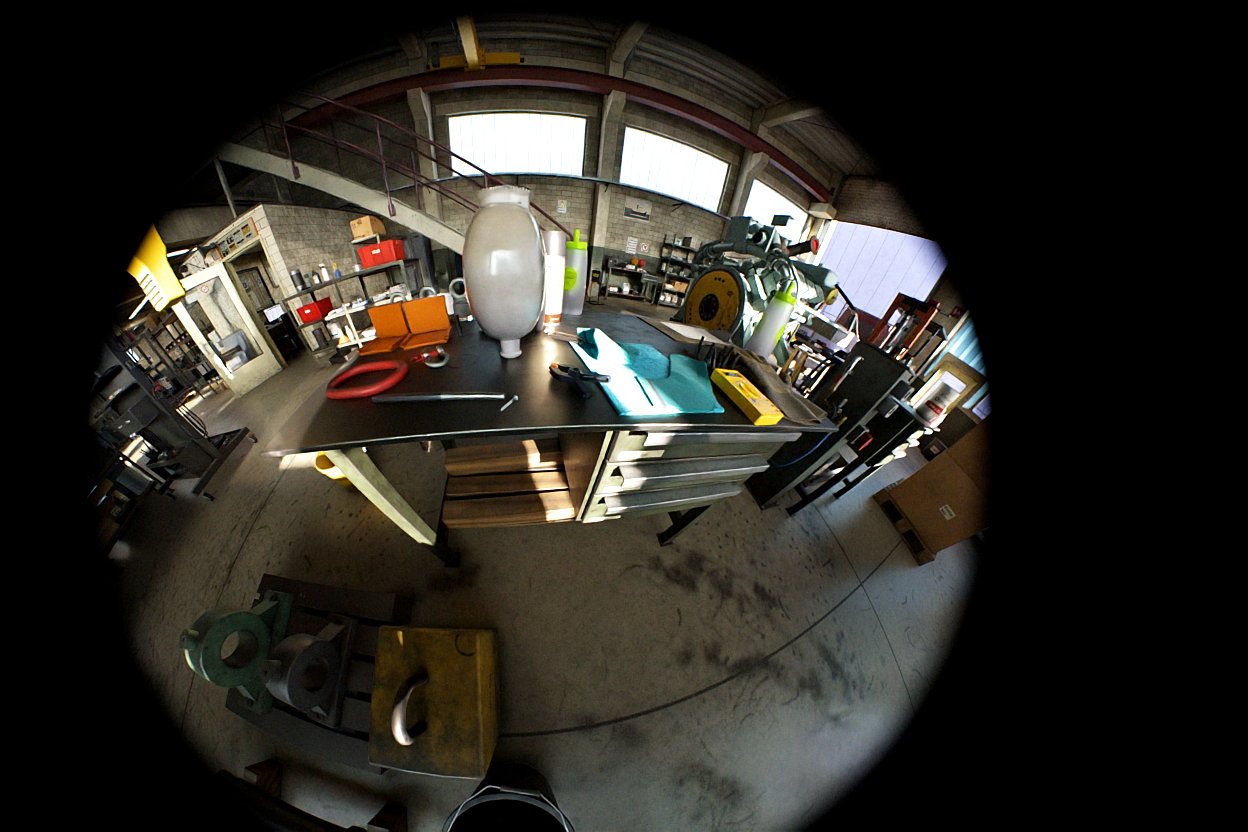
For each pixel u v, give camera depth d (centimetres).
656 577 83.1
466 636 45.1
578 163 284.7
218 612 29.1
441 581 81.5
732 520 99.0
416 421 24.1
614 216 374.3
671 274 446.0
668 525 99.0
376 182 252.8
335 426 23.9
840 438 57.7
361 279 203.9
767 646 57.1
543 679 59.7
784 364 139.3
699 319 164.4
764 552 85.4
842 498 103.6
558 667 62.5
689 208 336.1
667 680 56.5
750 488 111.9
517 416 24.6
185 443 77.9
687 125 181.3
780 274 85.4
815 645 51.0
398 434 22.6
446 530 80.5
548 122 212.7
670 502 46.1
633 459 37.6
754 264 104.2
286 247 147.8
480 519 74.1
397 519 50.6
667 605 75.1
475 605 76.3
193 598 47.4
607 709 52.2
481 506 75.8
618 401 26.5
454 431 22.9
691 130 188.2
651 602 76.4
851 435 53.6
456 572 84.4
